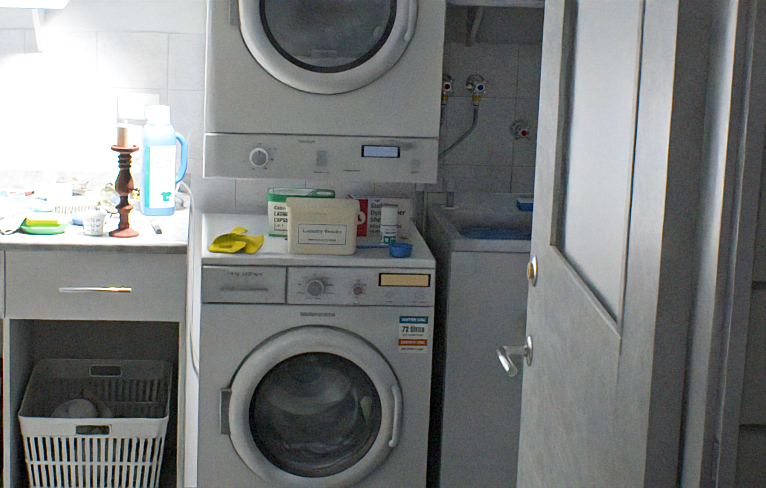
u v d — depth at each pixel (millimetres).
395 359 4263
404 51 4177
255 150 4163
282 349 4181
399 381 4275
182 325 4171
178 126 4696
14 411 4280
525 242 4337
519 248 4338
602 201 2336
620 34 2249
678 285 1930
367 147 4206
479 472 4442
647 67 2013
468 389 4396
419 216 4754
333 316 4227
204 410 4240
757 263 1795
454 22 4718
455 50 4730
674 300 1933
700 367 1866
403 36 4122
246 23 4081
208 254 4185
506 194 4814
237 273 4179
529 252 4351
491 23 4729
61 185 4528
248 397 4199
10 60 4618
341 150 4202
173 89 4675
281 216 4418
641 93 2041
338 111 4187
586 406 2322
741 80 1780
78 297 4113
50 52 4624
